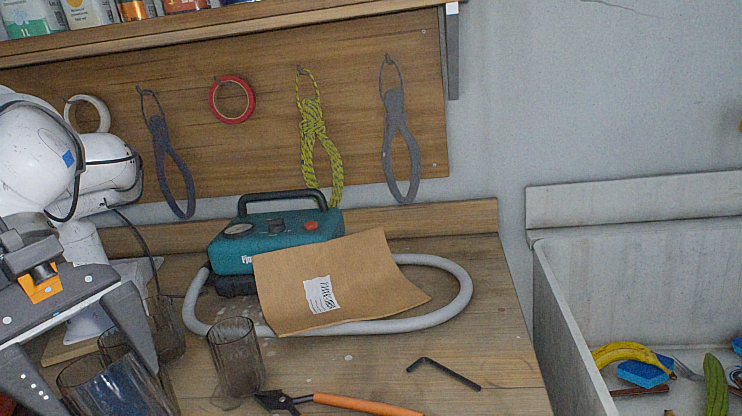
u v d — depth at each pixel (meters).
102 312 0.845
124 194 0.772
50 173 0.411
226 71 0.992
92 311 0.838
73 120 1.061
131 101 1.044
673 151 0.964
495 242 1.017
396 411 0.598
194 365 0.761
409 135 0.958
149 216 1.176
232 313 0.891
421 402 0.624
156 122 1.017
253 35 0.957
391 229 1.088
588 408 0.649
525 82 0.946
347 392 0.659
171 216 1.169
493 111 0.976
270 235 0.893
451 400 0.621
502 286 0.855
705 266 0.975
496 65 0.940
